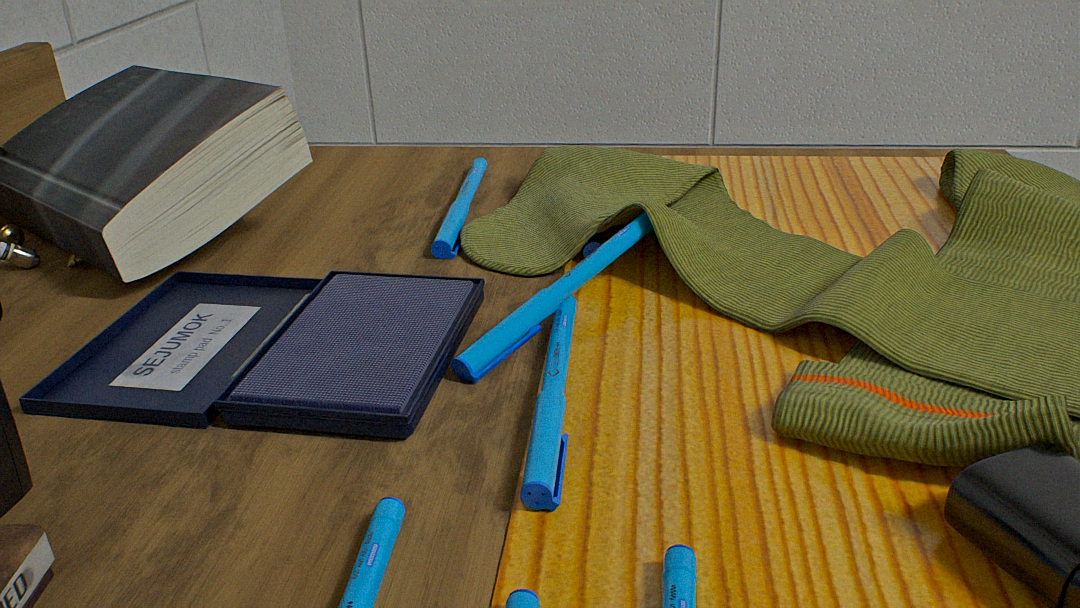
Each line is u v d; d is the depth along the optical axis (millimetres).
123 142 462
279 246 478
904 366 343
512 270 437
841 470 299
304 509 291
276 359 350
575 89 1077
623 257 451
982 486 256
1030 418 273
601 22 1038
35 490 303
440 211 515
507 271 438
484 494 295
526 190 514
